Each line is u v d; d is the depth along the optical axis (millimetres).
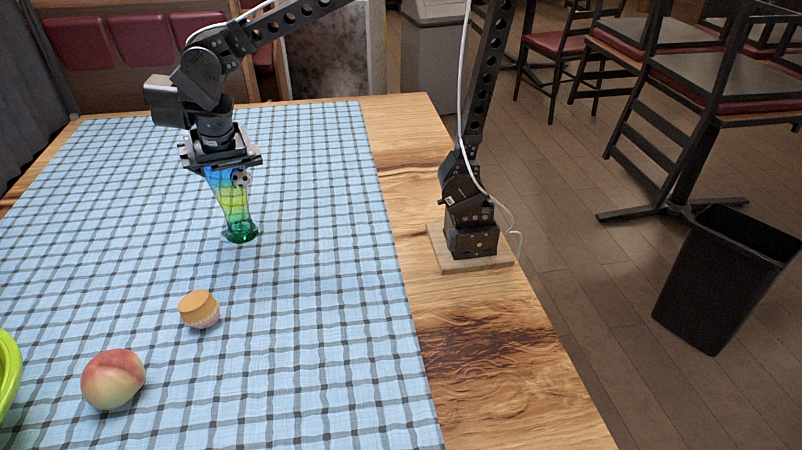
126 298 842
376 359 742
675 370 1594
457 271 897
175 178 1163
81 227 1006
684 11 4795
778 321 1766
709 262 1491
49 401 680
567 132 3003
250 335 778
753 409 1478
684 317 1647
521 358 746
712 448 1379
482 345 766
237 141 807
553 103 3007
